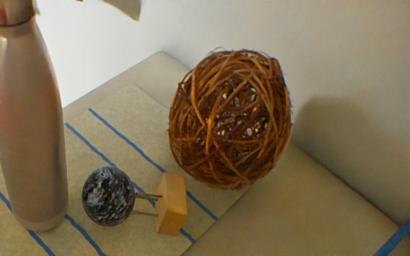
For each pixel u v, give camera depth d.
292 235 0.474
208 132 0.408
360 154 0.489
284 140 0.433
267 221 0.484
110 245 0.456
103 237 0.460
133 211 0.454
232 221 0.482
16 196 0.411
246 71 0.411
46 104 0.331
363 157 0.487
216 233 0.472
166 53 0.666
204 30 0.585
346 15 0.414
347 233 0.477
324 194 0.509
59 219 0.452
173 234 0.459
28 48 0.295
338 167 0.525
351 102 0.463
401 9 0.364
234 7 0.524
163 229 0.452
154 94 0.603
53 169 0.388
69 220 0.472
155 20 0.650
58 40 0.911
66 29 0.863
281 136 0.416
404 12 0.363
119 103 0.586
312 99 0.505
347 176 0.520
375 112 0.445
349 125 0.481
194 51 0.622
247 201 0.499
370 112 0.450
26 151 0.355
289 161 0.538
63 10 0.834
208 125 0.410
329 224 0.484
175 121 0.451
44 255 0.444
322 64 0.469
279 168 0.531
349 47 0.430
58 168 0.394
